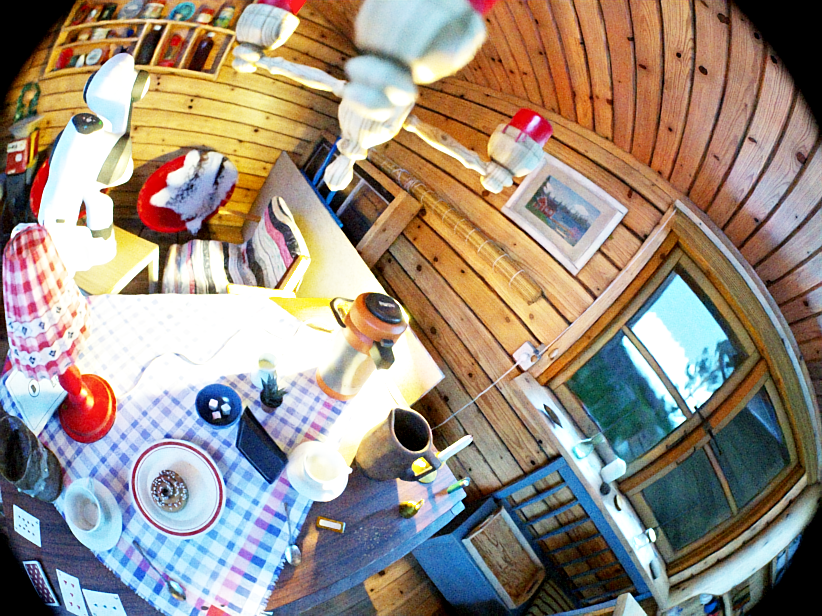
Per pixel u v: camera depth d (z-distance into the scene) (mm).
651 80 346
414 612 819
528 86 841
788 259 208
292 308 874
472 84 1131
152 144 1259
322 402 686
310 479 481
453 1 88
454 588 833
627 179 729
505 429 1125
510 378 1116
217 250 1124
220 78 1226
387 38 111
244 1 805
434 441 1407
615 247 800
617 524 604
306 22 1191
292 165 1781
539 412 865
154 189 1277
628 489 729
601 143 766
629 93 460
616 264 806
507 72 849
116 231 731
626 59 355
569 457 772
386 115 164
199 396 469
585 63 498
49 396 212
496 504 1032
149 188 1237
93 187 434
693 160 426
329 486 520
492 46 740
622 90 474
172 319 580
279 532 399
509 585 715
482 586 742
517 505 1065
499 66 845
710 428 523
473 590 767
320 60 1528
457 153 365
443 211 1234
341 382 670
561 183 913
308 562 379
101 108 215
